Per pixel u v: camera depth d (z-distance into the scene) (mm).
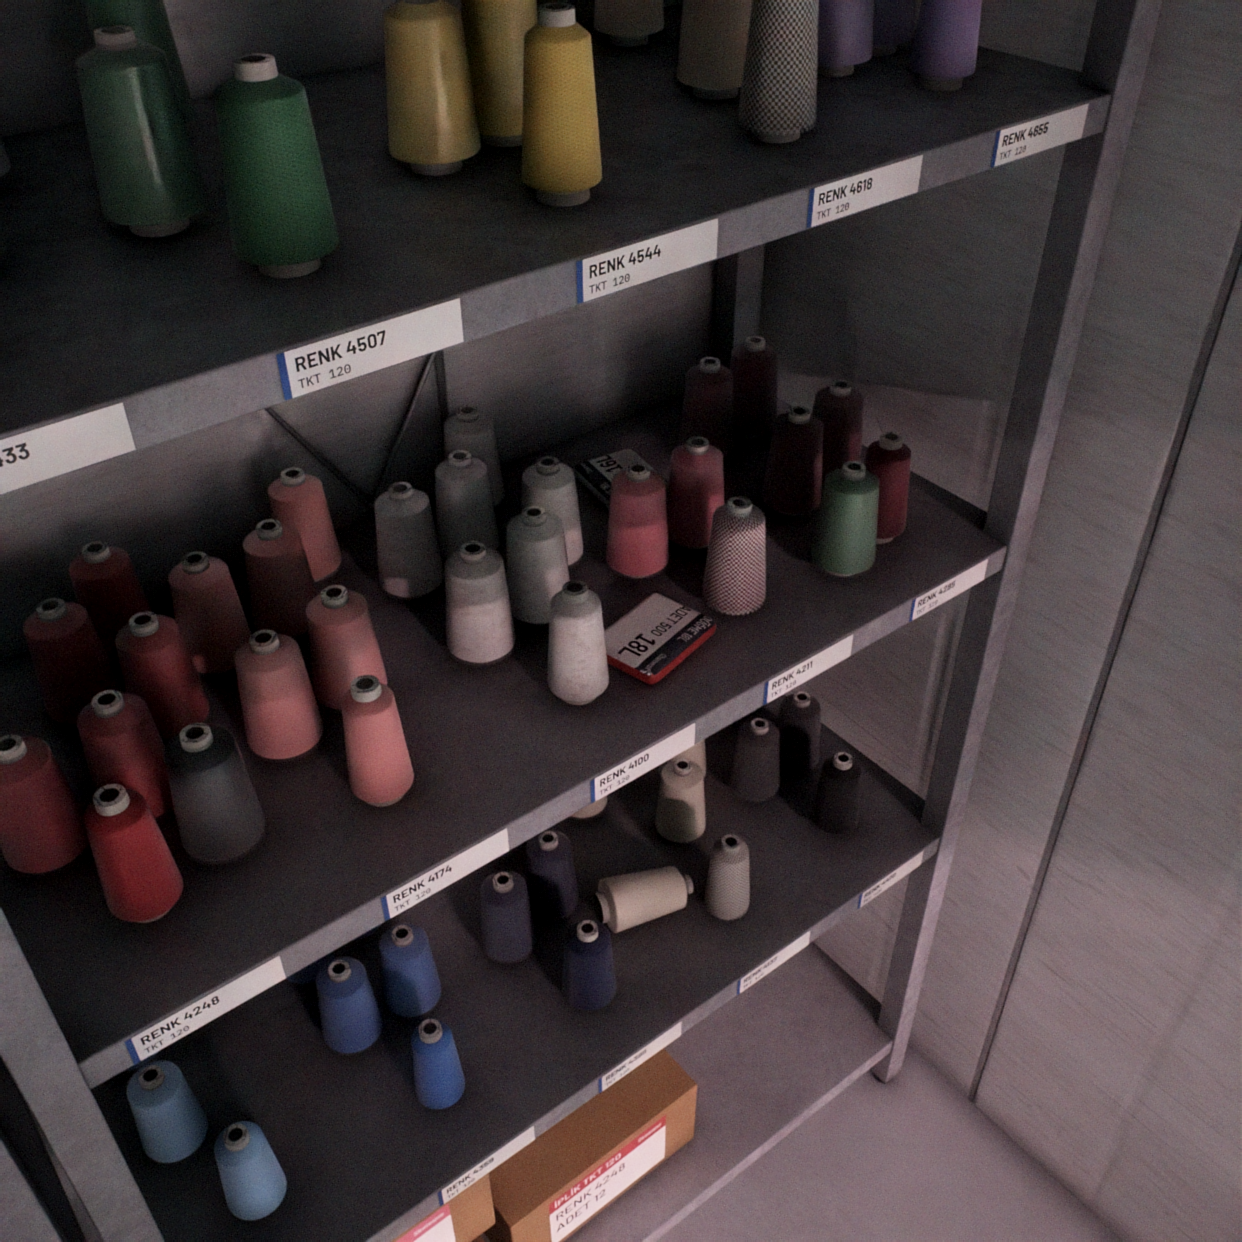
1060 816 1452
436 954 1379
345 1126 1222
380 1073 1266
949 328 1301
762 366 1343
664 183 821
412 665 1102
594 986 1287
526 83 750
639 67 1037
